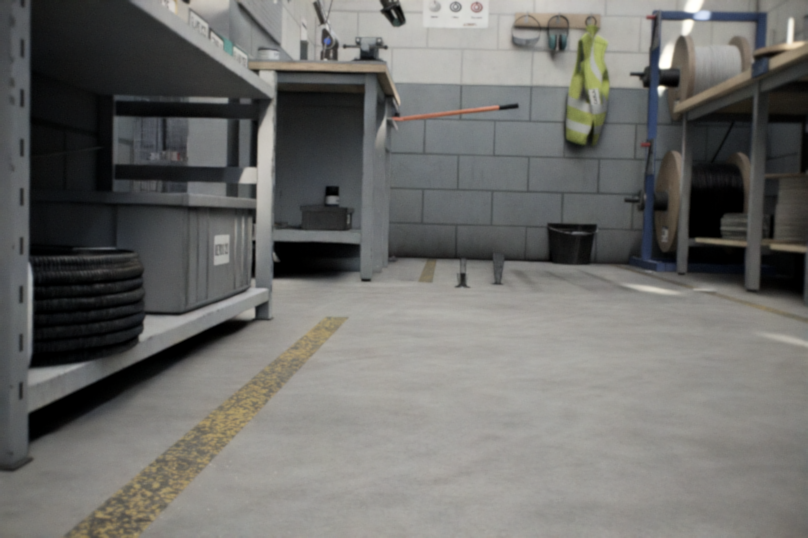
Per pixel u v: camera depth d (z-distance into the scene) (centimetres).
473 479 97.4
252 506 86.4
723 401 144.5
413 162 607.8
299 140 442.9
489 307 286.2
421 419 125.5
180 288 167.6
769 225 444.3
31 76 197.0
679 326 248.4
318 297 303.4
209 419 121.6
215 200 184.8
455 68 603.1
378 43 381.0
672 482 98.4
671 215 545.7
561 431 120.7
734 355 196.0
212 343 191.5
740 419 131.4
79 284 114.0
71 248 145.8
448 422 124.1
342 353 182.9
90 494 88.6
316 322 233.7
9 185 93.9
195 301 176.8
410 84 604.9
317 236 381.1
